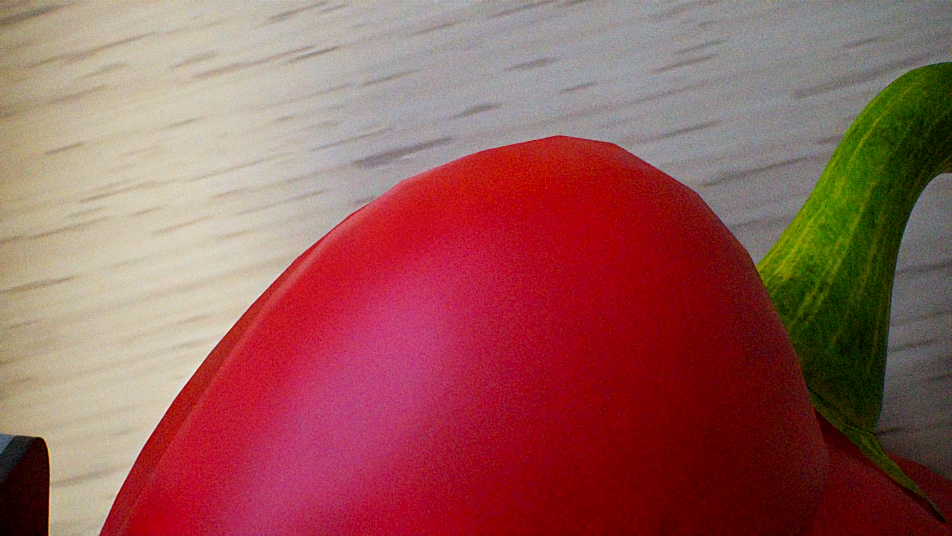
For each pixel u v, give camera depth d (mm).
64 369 190
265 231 184
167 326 187
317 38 182
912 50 169
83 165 189
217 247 186
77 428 190
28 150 190
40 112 190
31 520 132
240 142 185
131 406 188
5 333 191
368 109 181
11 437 131
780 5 171
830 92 171
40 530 135
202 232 186
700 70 173
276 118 184
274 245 184
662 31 174
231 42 184
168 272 187
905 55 169
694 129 174
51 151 189
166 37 186
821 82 171
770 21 172
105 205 188
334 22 182
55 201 190
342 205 182
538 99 177
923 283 169
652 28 174
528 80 177
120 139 188
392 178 181
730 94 173
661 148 175
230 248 185
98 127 188
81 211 189
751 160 173
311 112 183
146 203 187
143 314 188
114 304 188
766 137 172
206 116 185
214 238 186
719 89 173
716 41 173
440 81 179
